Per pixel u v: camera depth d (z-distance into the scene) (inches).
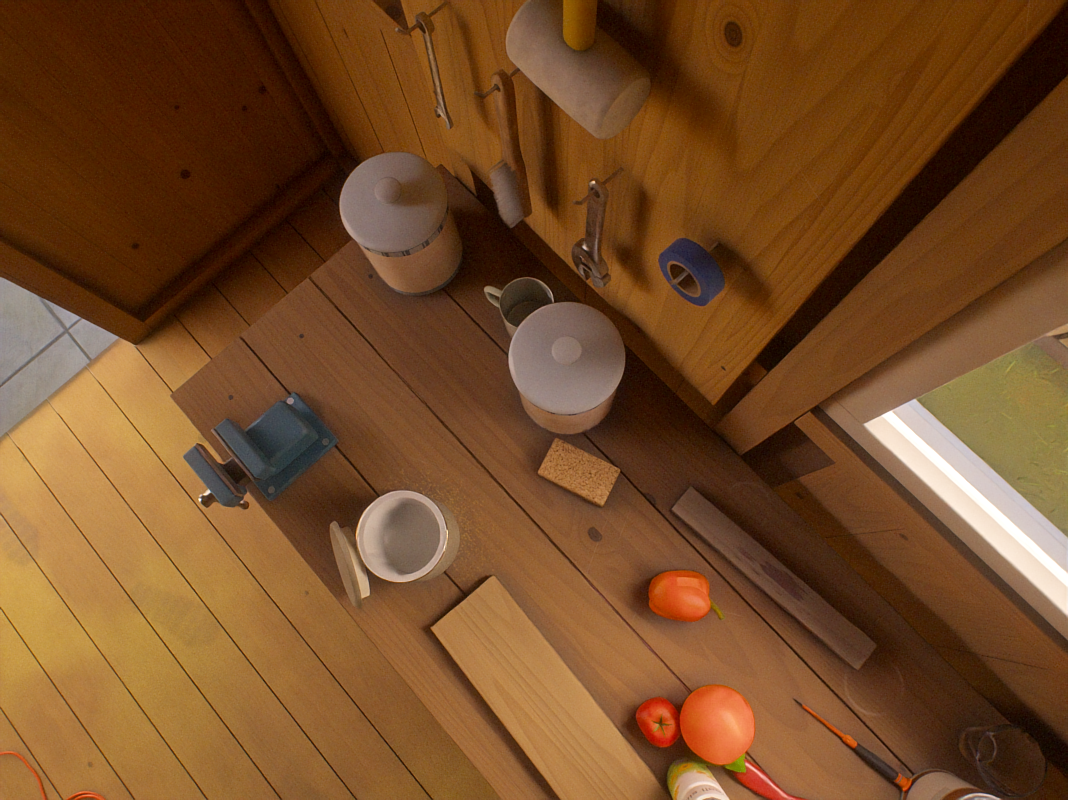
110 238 72.36
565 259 40.65
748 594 41.87
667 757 40.25
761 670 40.94
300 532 44.13
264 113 74.56
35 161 60.57
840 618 40.63
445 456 44.63
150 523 80.08
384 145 67.64
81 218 68.11
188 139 70.09
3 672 77.47
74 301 72.90
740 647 41.27
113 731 75.51
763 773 39.35
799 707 40.41
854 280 24.67
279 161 81.37
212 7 61.64
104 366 84.41
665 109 21.81
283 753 74.10
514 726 40.24
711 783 35.08
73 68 57.05
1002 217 15.75
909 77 14.20
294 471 44.33
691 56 19.03
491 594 41.85
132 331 82.44
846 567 41.88
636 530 43.01
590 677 41.38
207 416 46.07
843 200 18.40
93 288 75.60
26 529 80.72
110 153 65.08
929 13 12.90
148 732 75.29
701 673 41.09
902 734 39.81
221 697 75.64
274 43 66.91
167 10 59.00
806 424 32.52
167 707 75.72
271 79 71.86
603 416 43.09
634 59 19.94
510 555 43.12
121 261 75.66
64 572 79.43
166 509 80.32
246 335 47.11
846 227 19.09
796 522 42.59
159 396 83.22
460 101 35.48
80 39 55.76
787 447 41.26
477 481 44.19
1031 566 27.78
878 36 14.08
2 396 84.45
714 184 22.69
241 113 72.42
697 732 36.99
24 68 54.35
